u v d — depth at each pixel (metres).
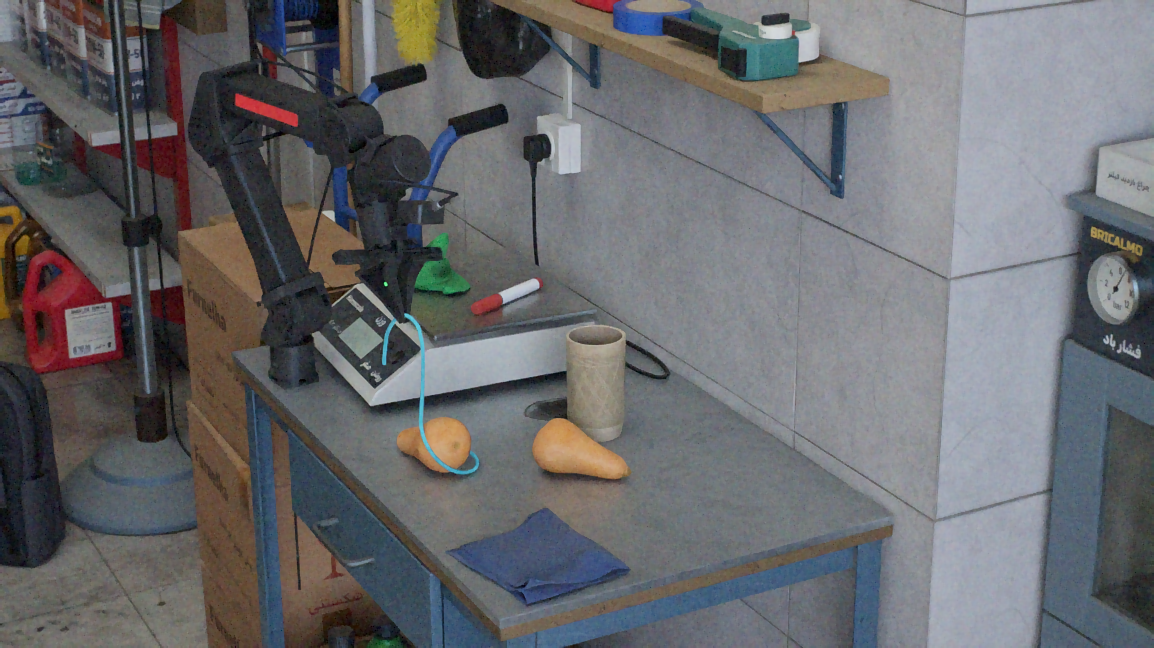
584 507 2.368
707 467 2.473
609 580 2.197
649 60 2.350
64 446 4.628
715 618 2.789
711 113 2.577
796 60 2.221
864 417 2.376
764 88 2.173
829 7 2.302
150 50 4.901
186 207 4.805
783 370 2.521
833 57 2.311
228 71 2.654
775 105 2.153
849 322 2.372
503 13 2.939
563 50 2.799
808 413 2.486
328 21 3.685
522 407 2.653
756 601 2.679
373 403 2.626
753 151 2.501
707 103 2.582
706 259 2.648
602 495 2.399
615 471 2.424
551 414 2.629
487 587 2.183
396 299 2.495
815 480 2.436
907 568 2.347
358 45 3.649
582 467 2.427
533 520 2.301
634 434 2.568
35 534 4.036
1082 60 2.185
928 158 2.182
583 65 2.873
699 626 2.836
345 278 3.012
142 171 5.156
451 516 2.347
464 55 3.017
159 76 4.867
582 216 2.953
